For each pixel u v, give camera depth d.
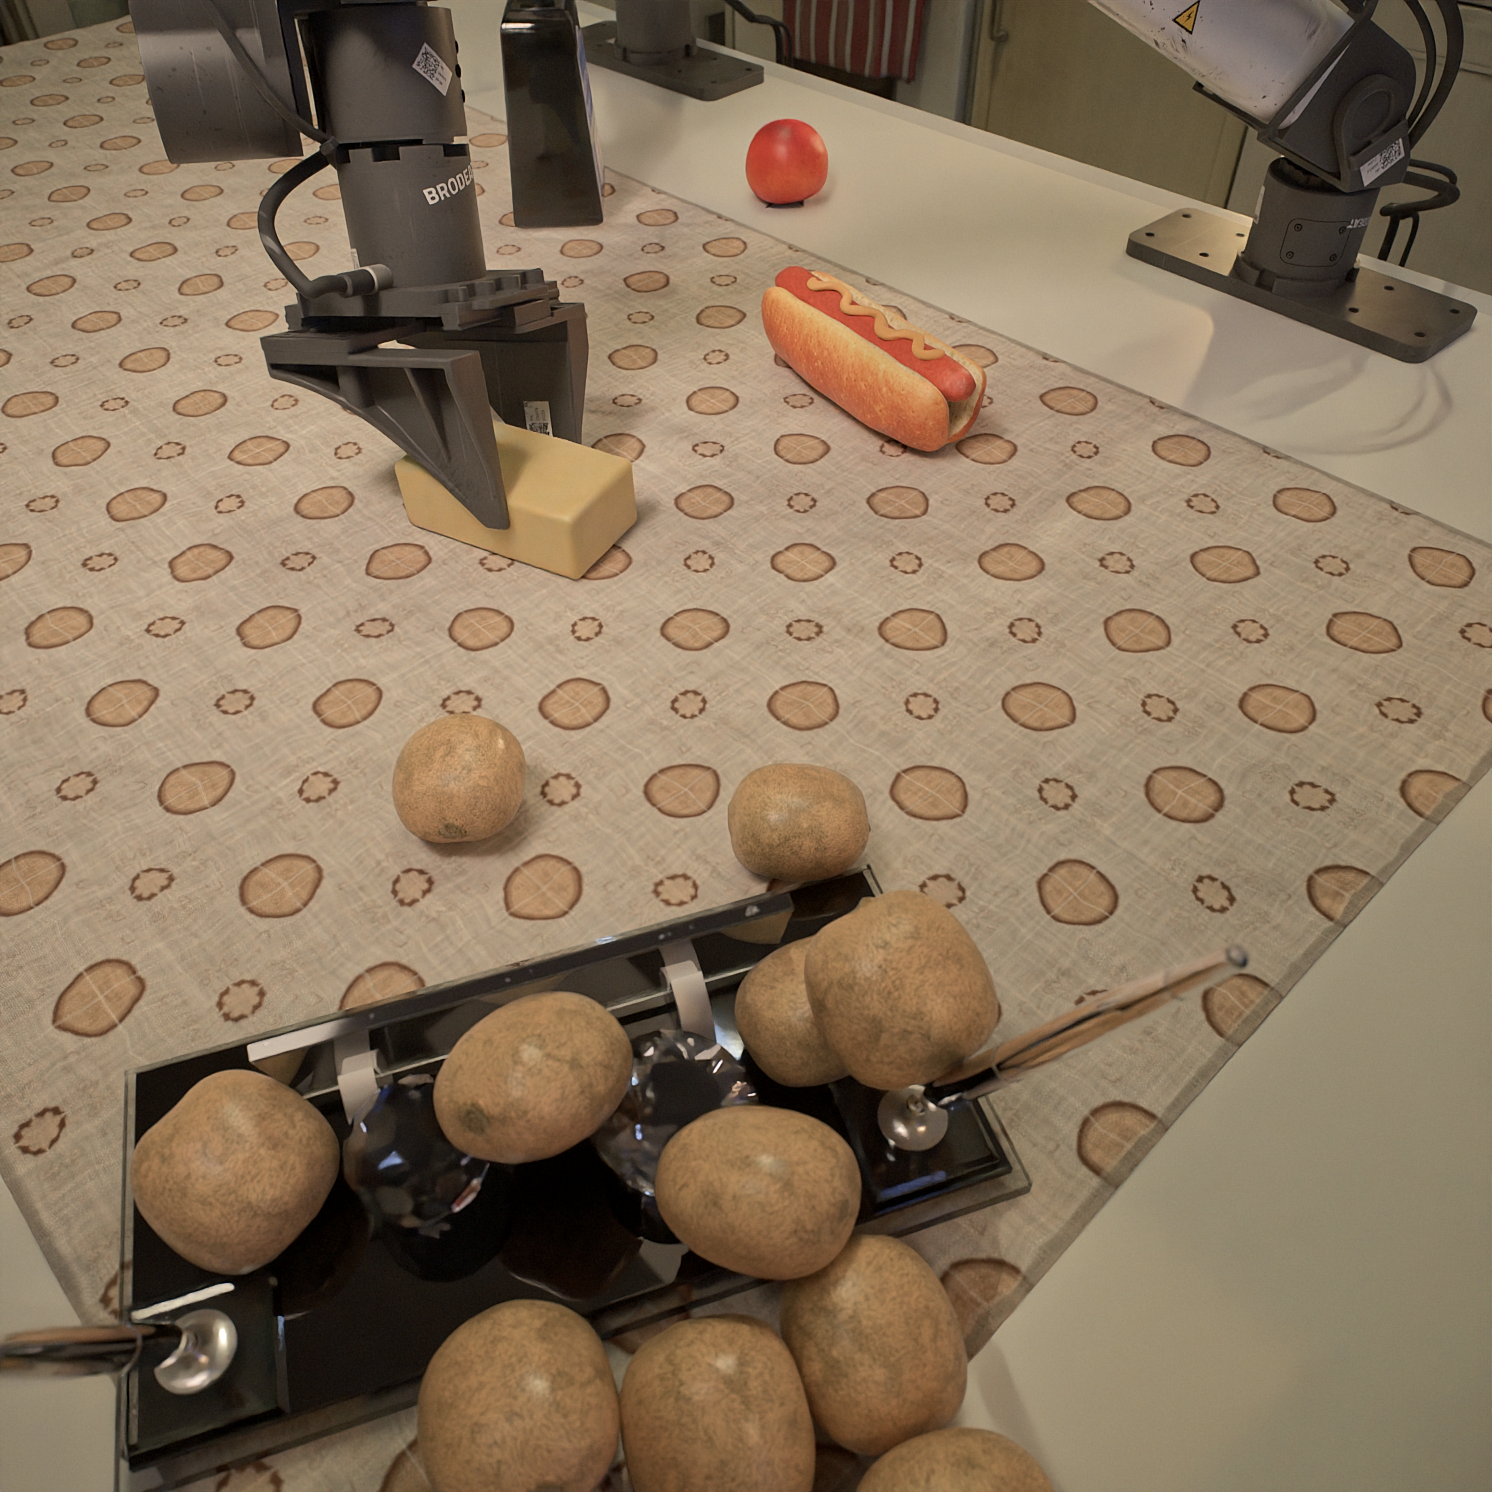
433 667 0.519
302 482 0.617
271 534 0.587
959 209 0.834
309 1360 0.317
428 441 0.538
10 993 0.410
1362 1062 0.385
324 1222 0.342
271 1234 0.315
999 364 0.687
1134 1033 0.392
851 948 0.312
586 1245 0.336
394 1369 0.315
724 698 0.503
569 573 0.553
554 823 0.458
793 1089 0.367
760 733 0.489
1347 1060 0.385
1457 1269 0.340
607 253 0.794
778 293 0.659
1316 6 0.596
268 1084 0.332
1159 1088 0.379
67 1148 0.371
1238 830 0.450
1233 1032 0.392
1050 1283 0.340
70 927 0.429
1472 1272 0.340
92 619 0.545
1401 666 0.509
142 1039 0.397
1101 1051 0.388
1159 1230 0.349
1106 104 1.857
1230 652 0.517
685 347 0.706
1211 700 0.497
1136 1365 0.325
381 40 0.480
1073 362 0.689
